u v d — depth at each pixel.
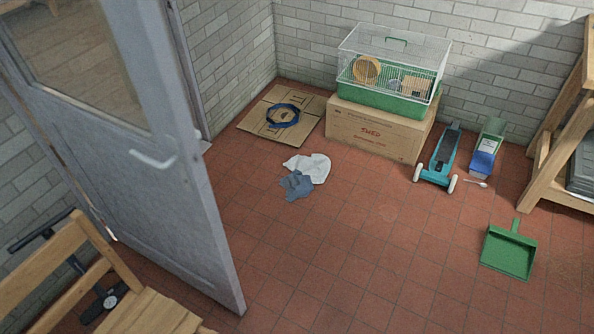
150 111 0.928
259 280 1.872
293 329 1.703
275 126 2.624
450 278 1.847
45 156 1.558
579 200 1.896
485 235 1.987
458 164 2.366
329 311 1.754
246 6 2.432
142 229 1.693
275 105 2.776
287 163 2.380
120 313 1.320
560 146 1.747
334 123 2.443
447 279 1.844
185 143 0.949
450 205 2.150
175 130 0.924
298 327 1.709
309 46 2.768
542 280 1.824
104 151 1.305
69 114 1.224
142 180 1.294
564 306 1.735
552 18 1.921
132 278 1.322
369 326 1.702
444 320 1.709
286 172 2.365
